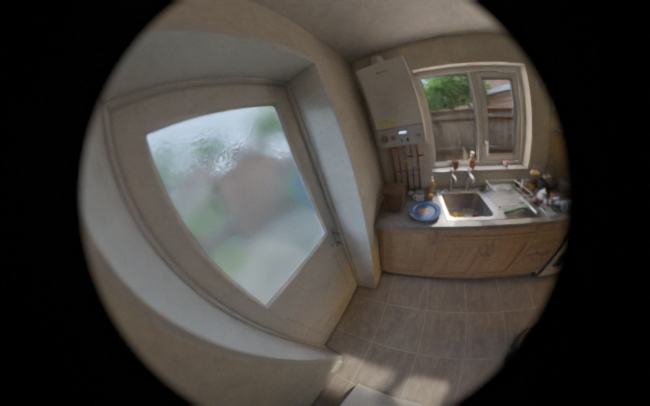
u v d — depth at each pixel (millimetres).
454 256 716
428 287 934
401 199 939
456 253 696
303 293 656
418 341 523
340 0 184
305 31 370
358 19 316
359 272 1171
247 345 192
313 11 243
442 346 371
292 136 646
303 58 383
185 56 105
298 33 332
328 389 352
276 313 486
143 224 140
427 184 1102
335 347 733
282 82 526
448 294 740
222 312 265
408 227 820
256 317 397
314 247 787
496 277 491
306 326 656
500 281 427
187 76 171
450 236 684
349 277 1158
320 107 571
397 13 227
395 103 715
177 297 131
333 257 939
